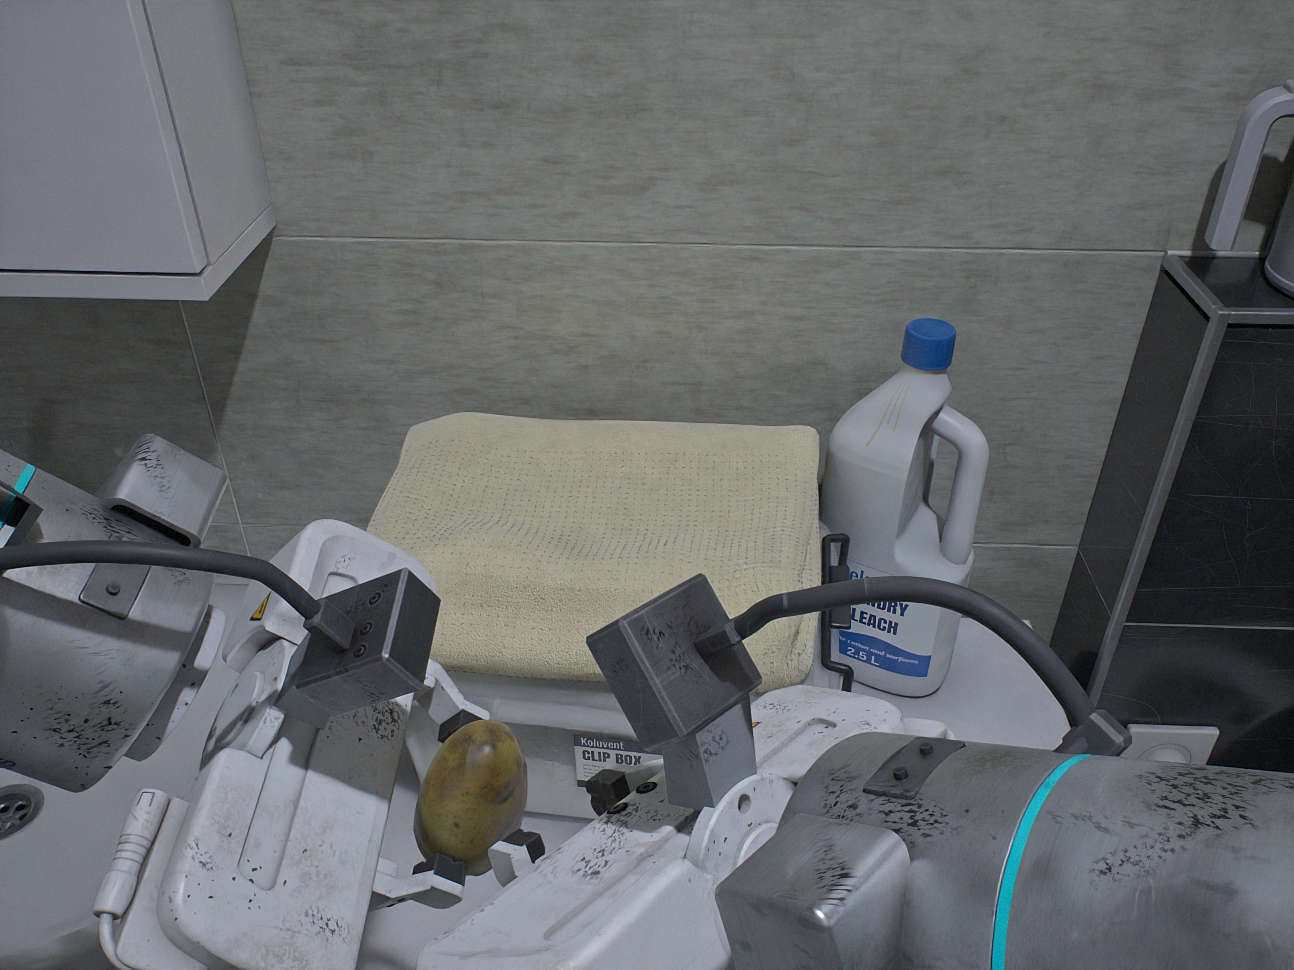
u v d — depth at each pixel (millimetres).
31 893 937
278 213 879
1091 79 795
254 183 836
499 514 810
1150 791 246
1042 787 261
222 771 388
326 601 371
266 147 848
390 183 861
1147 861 229
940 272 886
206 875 364
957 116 814
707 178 849
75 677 351
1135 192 842
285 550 466
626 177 851
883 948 253
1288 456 845
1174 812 236
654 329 926
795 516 804
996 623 284
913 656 933
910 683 952
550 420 900
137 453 398
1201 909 216
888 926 255
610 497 831
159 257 742
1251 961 205
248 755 397
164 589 374
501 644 718
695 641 339
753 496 829
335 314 930
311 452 1014
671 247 883
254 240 838
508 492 837
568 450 872
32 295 762
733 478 848
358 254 897
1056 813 251
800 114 817
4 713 346
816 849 266
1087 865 236
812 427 977
